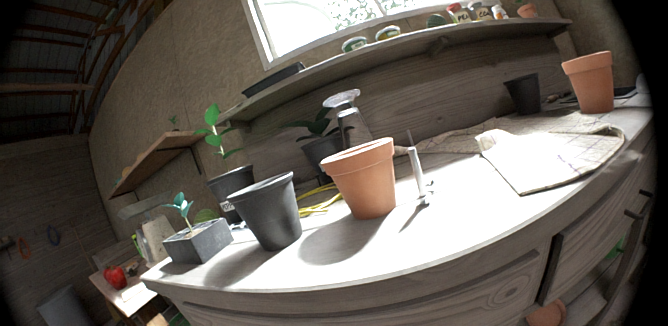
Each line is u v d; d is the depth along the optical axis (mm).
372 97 655
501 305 116
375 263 143
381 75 629
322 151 526
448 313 131
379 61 576
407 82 613
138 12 863
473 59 521
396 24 588
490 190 159
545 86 427
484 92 540
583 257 74
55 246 724
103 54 1350
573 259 81
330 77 610
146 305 364
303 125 559
